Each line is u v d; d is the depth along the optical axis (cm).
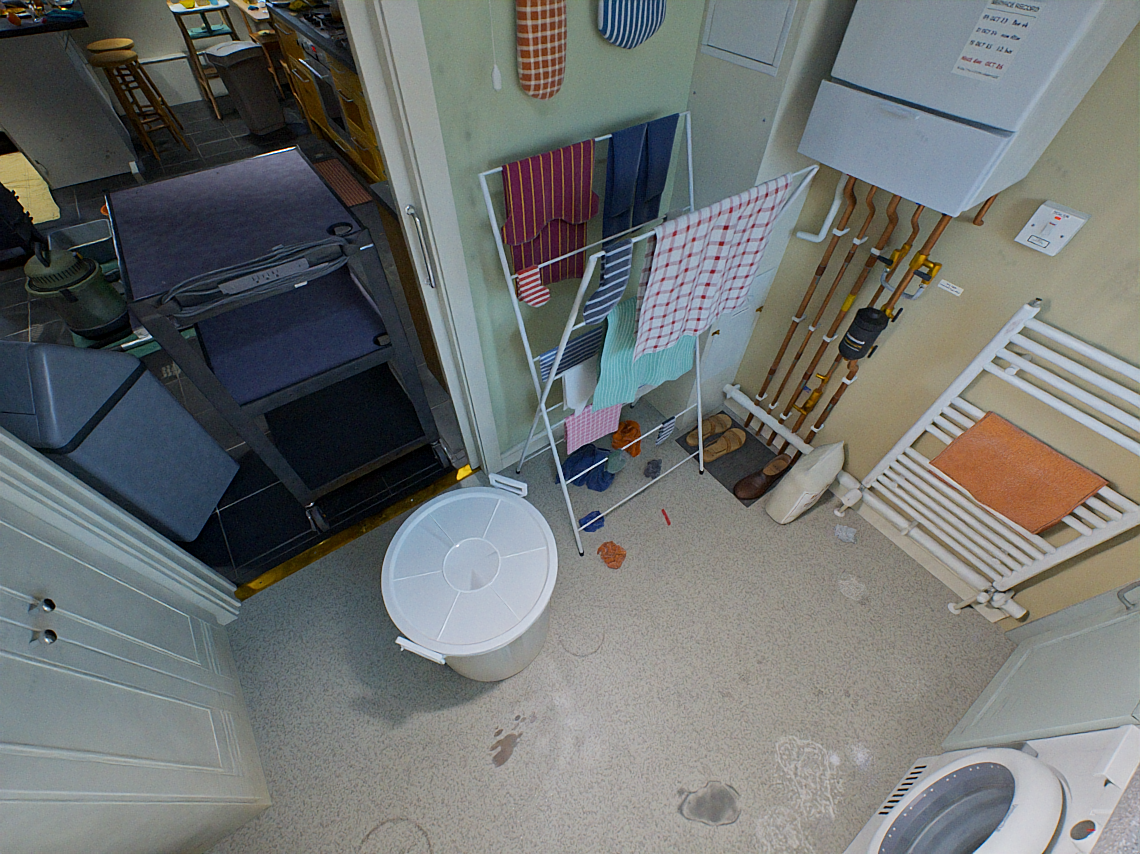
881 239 136.4
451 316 138.3
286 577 177.1
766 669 157.5
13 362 130.2
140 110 418.3
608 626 166.0
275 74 469.0
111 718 95.3
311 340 157.8
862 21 97.9
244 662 159.2
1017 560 150.7
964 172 94.0
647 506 195.1
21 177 376.1
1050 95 85.6
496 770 140.9
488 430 182.1
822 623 166.5
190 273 115.3
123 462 154.1
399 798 136.9
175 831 111.1
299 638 163.8
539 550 130.7
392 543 130.5
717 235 102.6
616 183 128.9
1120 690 95.1
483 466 200.0
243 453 212.0
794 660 159.2
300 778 139.8
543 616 138.6
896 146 100.8
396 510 193.9
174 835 112.2
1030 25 79.4
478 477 203.9
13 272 298.2
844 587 174.3
